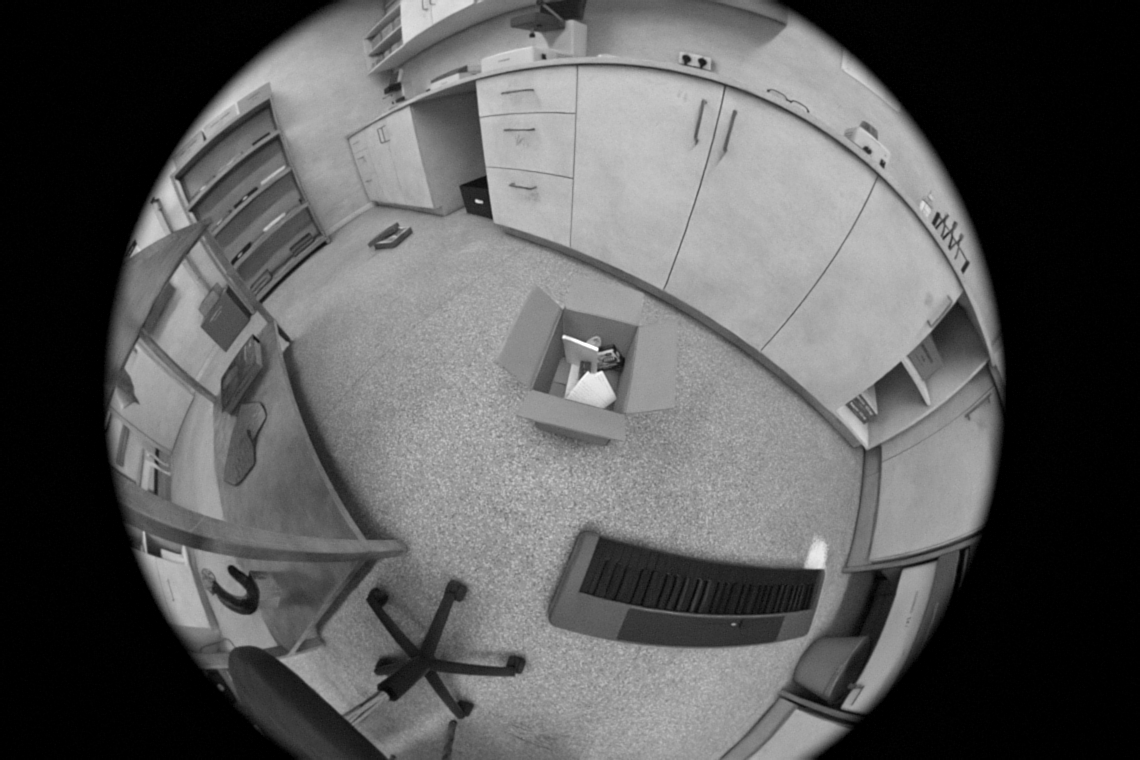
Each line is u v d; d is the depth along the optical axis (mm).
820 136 159
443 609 436
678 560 515
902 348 283
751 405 783
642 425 754
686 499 644
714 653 395
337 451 693
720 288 741
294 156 773
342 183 1398
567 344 724
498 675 354
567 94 466
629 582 497
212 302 696
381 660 355
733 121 289
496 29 415
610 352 719
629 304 648
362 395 798
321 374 845
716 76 206
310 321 1019
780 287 573
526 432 745
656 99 366
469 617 489
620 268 969
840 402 600
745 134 312
